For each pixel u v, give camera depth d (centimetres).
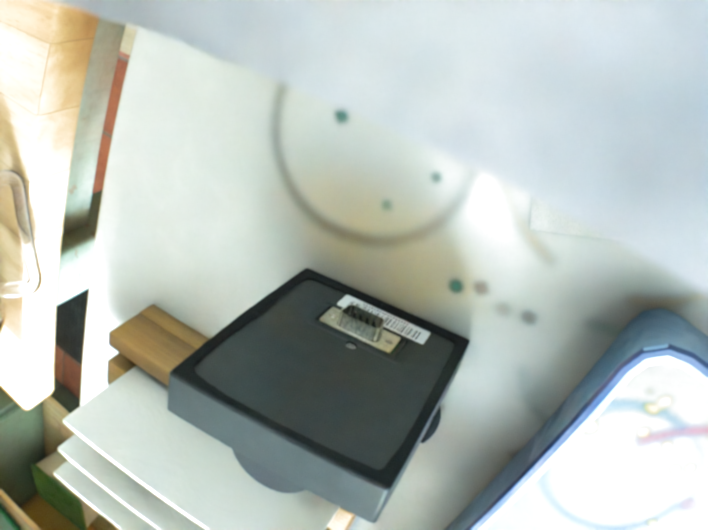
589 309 21.5
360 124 22.6
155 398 27.3
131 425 25.4
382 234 24.0
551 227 20.9
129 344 27.9
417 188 22.7
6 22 26.2
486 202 21.7
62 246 42.3
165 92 25.8
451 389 25.4
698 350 18.0
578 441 23.3
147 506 24.8
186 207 27.7
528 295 22.4
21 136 28.4
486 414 25.1
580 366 22.5
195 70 24.7
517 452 25.1
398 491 28.9
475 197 21.8
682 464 21.6
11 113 28.2
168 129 26.5
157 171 27.7
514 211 21.4
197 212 27.5
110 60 37.9
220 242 27.6
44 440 188.5
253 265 27.3
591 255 20.8
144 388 27.6
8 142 29.2
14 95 27.7
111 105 133.5
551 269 21.6
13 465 174.4
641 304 20.6
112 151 28.5
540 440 22.8
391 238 23.9
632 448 22.3
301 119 23.6
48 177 30.7
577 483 24.0
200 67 24.6
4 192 30.8
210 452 25.6
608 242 20.3
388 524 30.1
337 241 25.0
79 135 39.3
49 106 27.8
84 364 36.4
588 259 20.9
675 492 22.1
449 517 28.2
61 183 32.1
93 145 41.4
